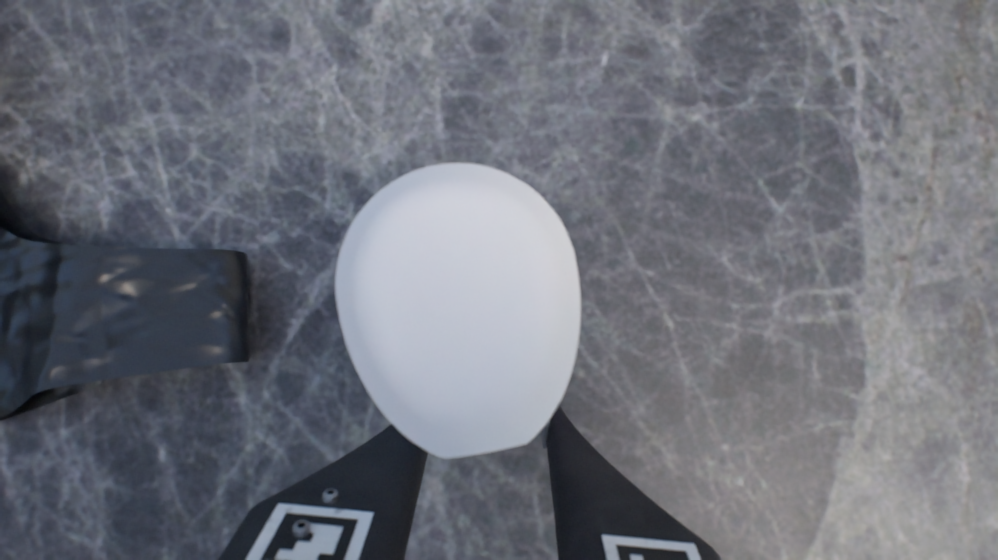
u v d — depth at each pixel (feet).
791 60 0.836
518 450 0.789
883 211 0.816
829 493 0.782
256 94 0.835
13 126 0.833
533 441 0.790
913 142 0.824
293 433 0.792
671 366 0.798
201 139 0.830
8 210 0.768
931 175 0.820
